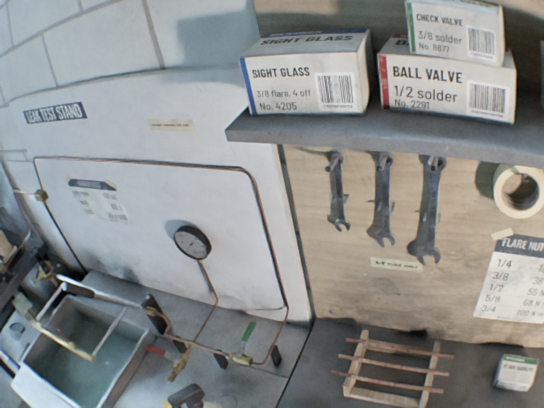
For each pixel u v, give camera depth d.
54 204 1.324
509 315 0.835
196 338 1.104
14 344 2.102
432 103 0.482
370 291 0.967
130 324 1.231
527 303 0.788
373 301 0.987
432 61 0.446
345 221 0.821
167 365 1.136
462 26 0.397
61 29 0.825
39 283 1.457
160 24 0.731
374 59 0.606
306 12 0.596
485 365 0.887
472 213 0.713
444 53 0.435
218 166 0.881
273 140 0.536
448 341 0.977
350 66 0.477
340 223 0.828
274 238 0.962
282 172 0.864
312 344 1.063
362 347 0.964
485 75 0.422
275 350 1.046
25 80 1.005
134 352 1.128
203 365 1.120
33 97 0.988
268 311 1.186
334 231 0.884
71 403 0.987
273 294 1.117
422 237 0.798
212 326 1.229
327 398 0.928
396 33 0.563
